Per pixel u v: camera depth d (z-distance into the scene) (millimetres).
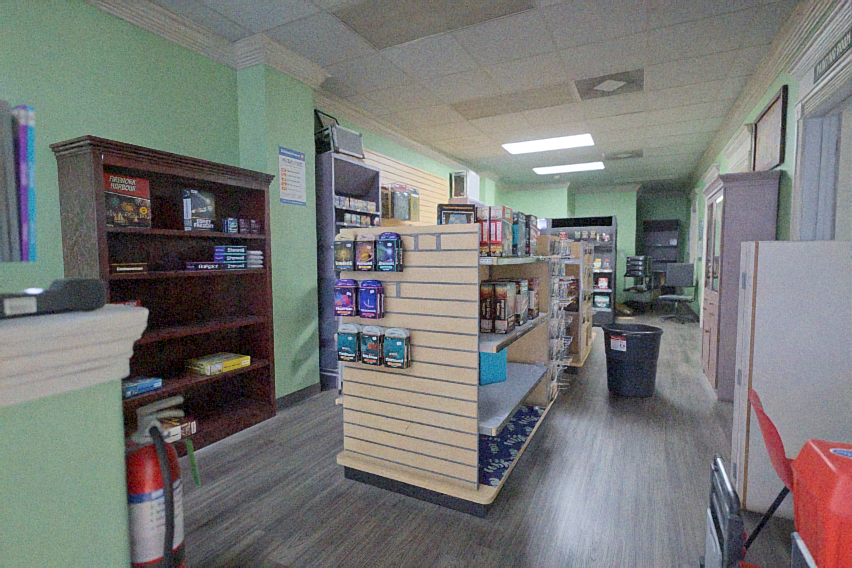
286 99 3274
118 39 2484
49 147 2205
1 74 2039
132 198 2388
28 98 2130
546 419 3085
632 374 3521
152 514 808
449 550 1718
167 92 2746
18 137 601
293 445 2679
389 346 1993
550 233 7180
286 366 3349
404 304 2043
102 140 2086
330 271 3762
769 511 1591
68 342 629
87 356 669
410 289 2023
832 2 2365
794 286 1848
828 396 1819
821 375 1825
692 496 2095
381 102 4243
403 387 2075
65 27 2257
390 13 2695
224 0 2540
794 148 2830
